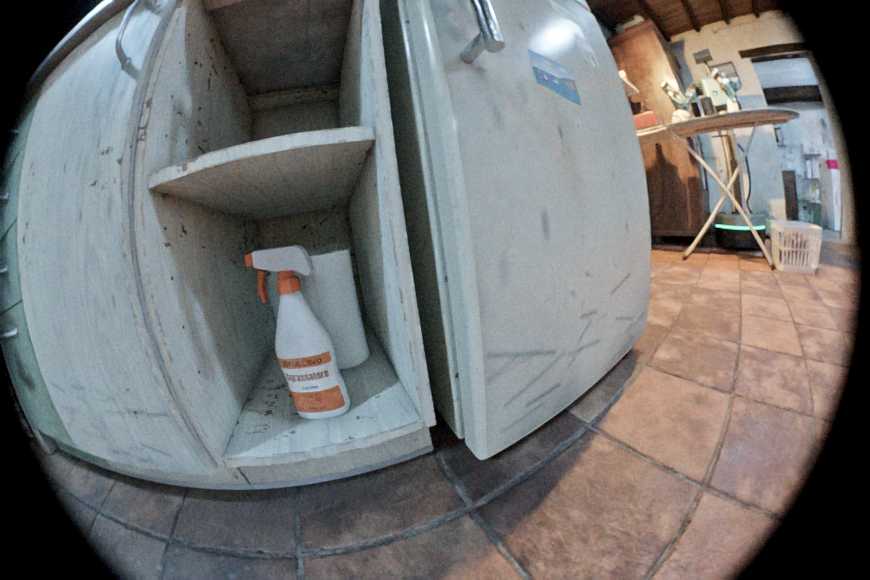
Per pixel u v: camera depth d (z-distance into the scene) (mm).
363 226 468
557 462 272
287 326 289
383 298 387
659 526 90
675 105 983
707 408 200
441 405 386
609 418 316
